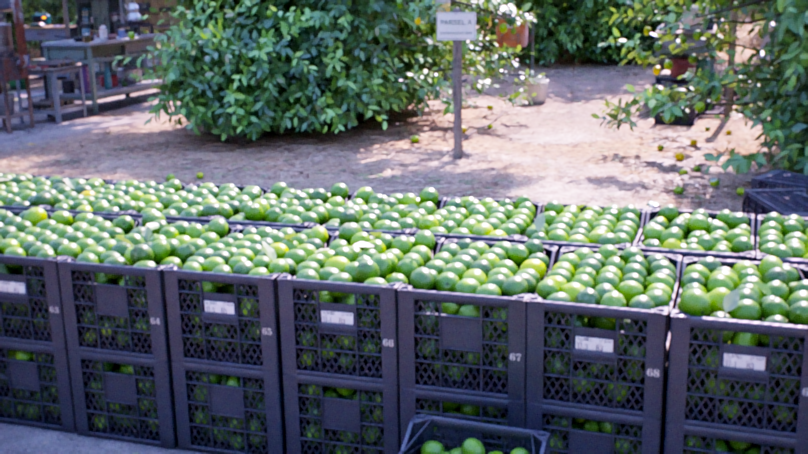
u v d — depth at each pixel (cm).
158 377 298.7
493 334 262.3
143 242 318.7
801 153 608.1
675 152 766.8
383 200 367.1
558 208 348.0
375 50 835.0
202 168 741.0
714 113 952.7
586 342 253.7
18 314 315.0
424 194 364.2
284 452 293.7
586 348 254.2
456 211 346.6
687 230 333.8
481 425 251.4
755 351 239.0
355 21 807.1
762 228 320.6
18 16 913.7
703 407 246.8
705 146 787.7
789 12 565.4
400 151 791.9
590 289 256.1
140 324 298.3
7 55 919.6
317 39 813.0
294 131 904.5
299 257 300.5
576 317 258.0
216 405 296.1
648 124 903.8
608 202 608.4
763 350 238.3
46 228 340.9
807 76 593.2
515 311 257.9
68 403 313.3
